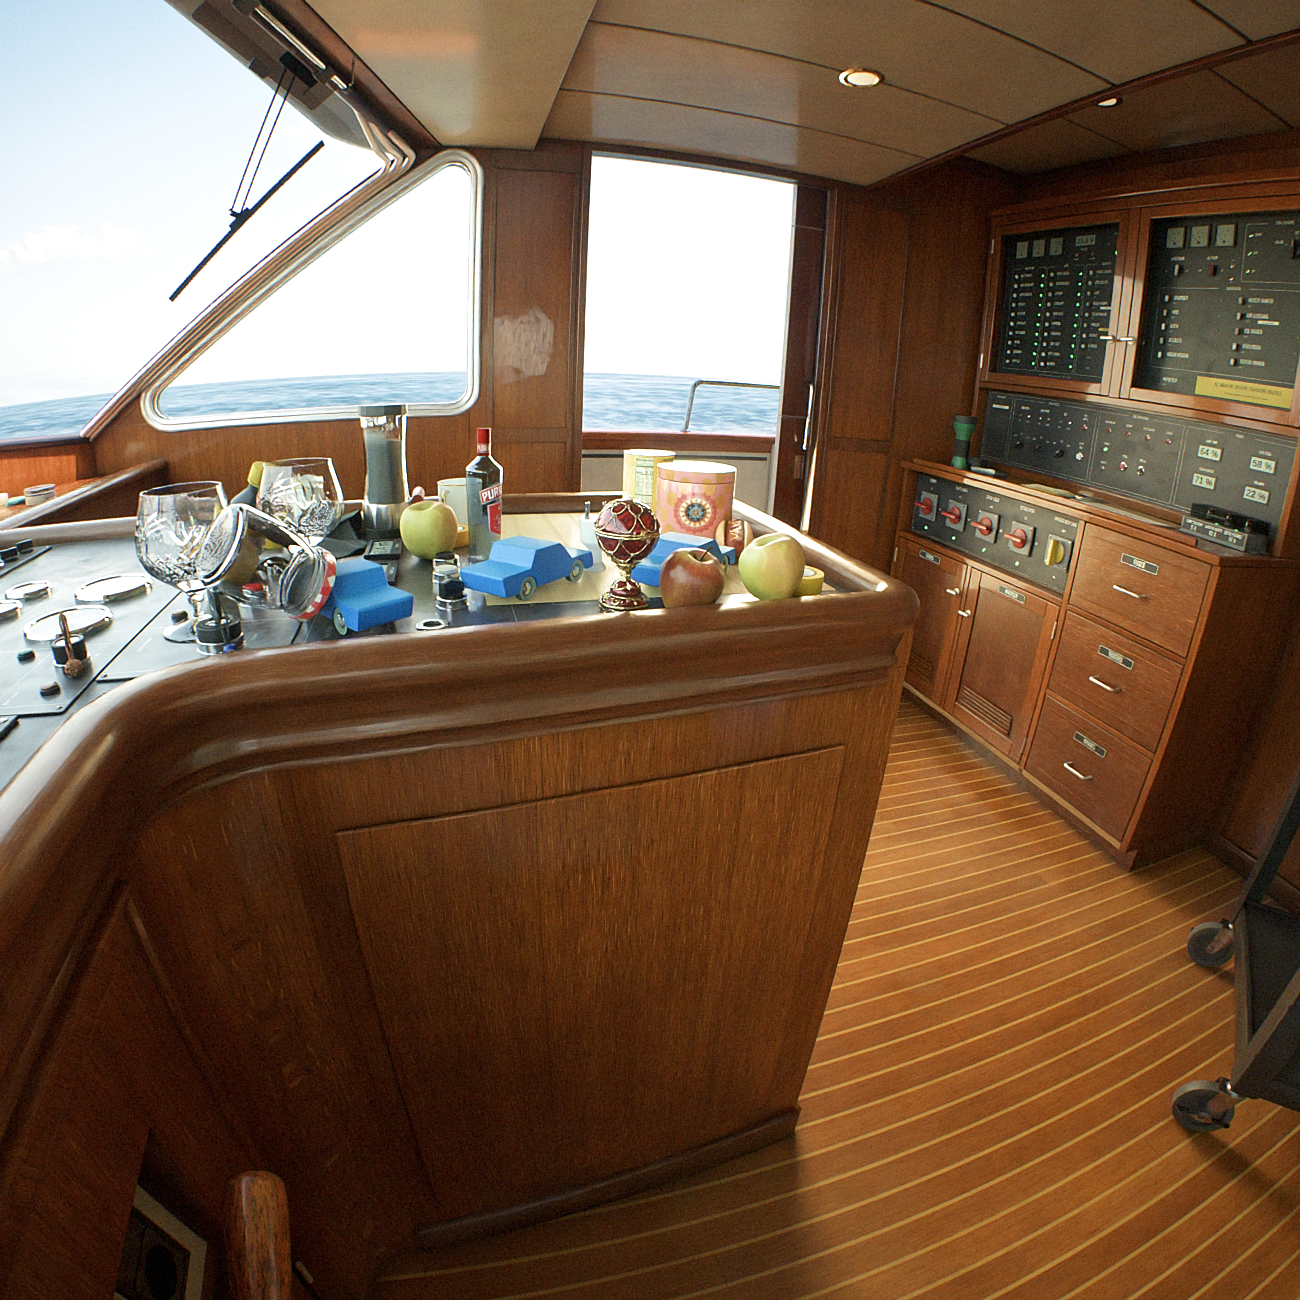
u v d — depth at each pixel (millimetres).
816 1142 1043
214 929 509
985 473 2319
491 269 1892
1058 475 2164
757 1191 960
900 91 1356
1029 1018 1274
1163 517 1770
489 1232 861
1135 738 1609
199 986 487
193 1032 443
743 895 765
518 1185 852
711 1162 993
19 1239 196
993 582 2101
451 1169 777
